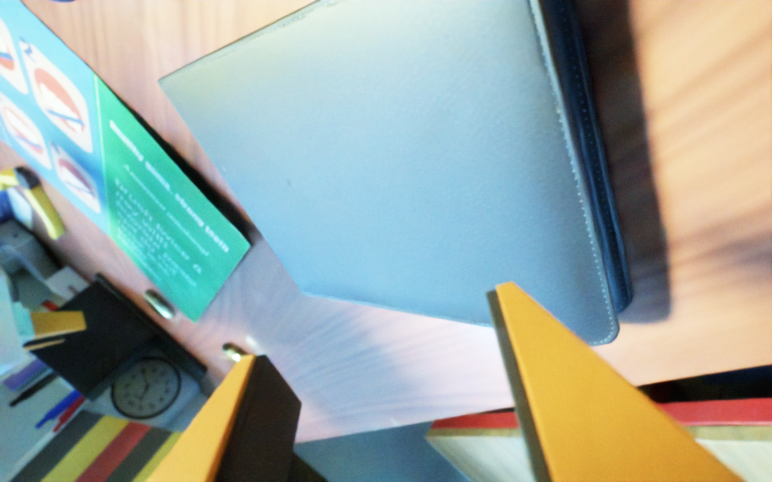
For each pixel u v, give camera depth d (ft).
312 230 0.538
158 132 0.716
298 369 1.146
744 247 0.324
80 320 1.239
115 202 1.068
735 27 0.249
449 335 0.628
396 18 0.297
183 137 0.681
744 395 3.636
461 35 0.280
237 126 0.482
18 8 0.696
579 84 0.301
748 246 0.322
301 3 0.399
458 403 0.755
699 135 0.293
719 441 1.111
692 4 0.253
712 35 0.257
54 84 0.813
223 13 0.461
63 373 1.665
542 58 0.264
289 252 0.611
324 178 0.457
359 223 0.474
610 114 0.315
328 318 0.824
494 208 0.357
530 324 0.200
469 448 2.025
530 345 0.190
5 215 1.912
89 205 1.223
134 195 0.946
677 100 0.287
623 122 0.313
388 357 0.790
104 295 1.808
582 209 0.318
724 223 0.321
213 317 1.279
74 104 0.823
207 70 0.449
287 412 0.258
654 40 0.273
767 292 0.337
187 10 0.489
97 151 0.918
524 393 0.177
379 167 0.400
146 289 1.533
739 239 0.322
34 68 0.814
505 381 0.626
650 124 0.305
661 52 0.275
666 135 0.304
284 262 0.641
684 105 0.286
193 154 0.699
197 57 0.533
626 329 0.438
